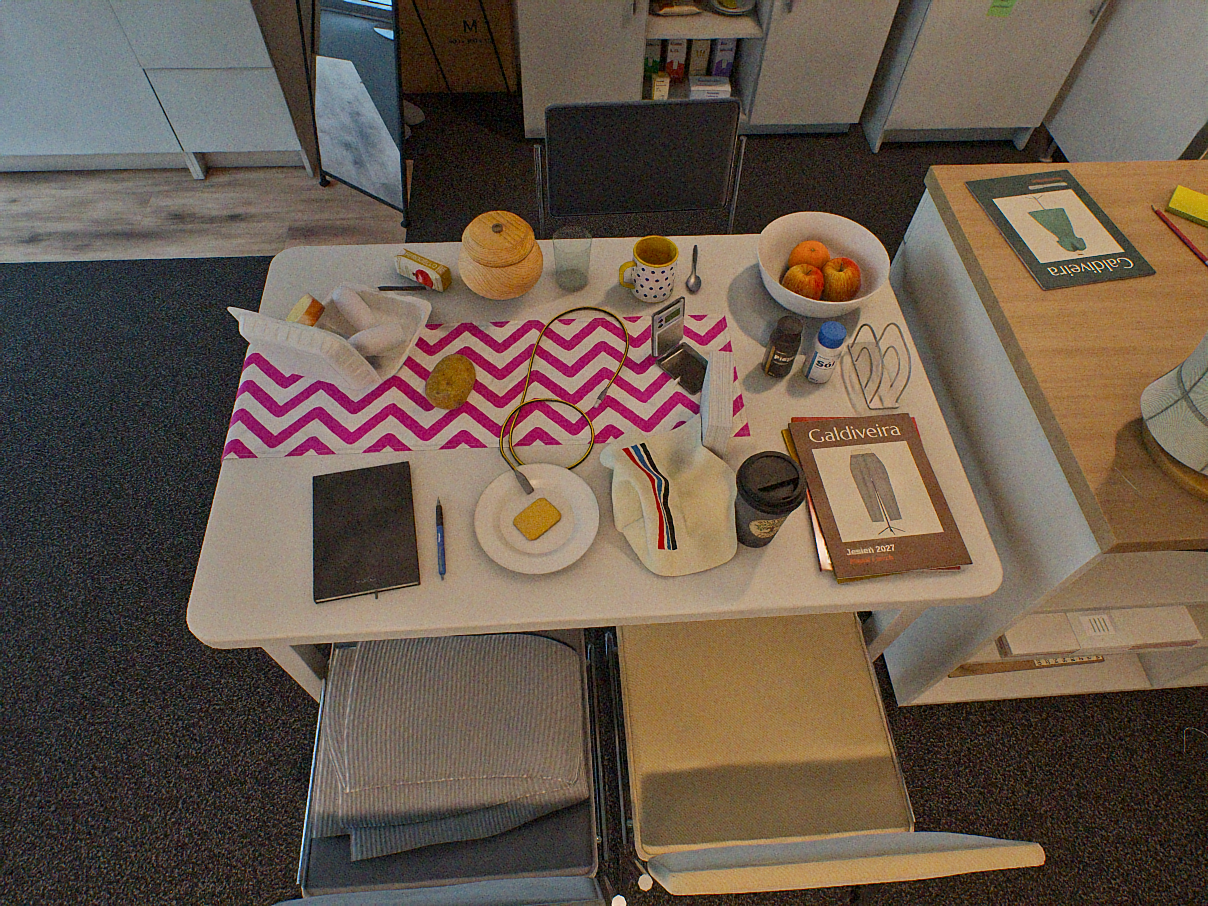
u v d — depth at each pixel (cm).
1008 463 124.2
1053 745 172.2
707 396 117.5
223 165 275.1
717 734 128.0
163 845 156.1
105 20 223.7
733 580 112.3
